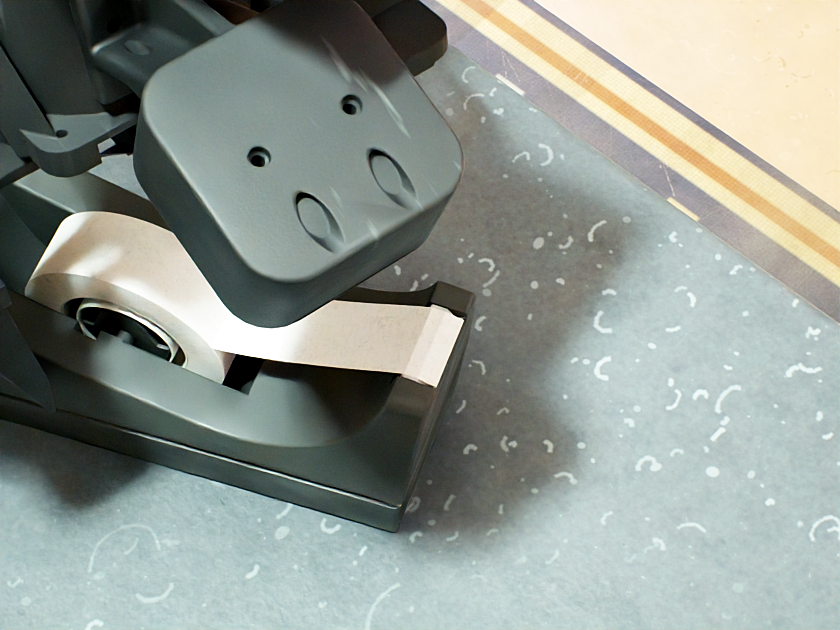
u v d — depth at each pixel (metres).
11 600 0.453
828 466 0.466
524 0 1.540
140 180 0.324
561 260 0.500
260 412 0.438
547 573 0.453
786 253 1.405
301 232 0.303
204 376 0.451
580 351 0.485
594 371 0.482
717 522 0.459
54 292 0.441
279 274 0.299
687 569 0.453
